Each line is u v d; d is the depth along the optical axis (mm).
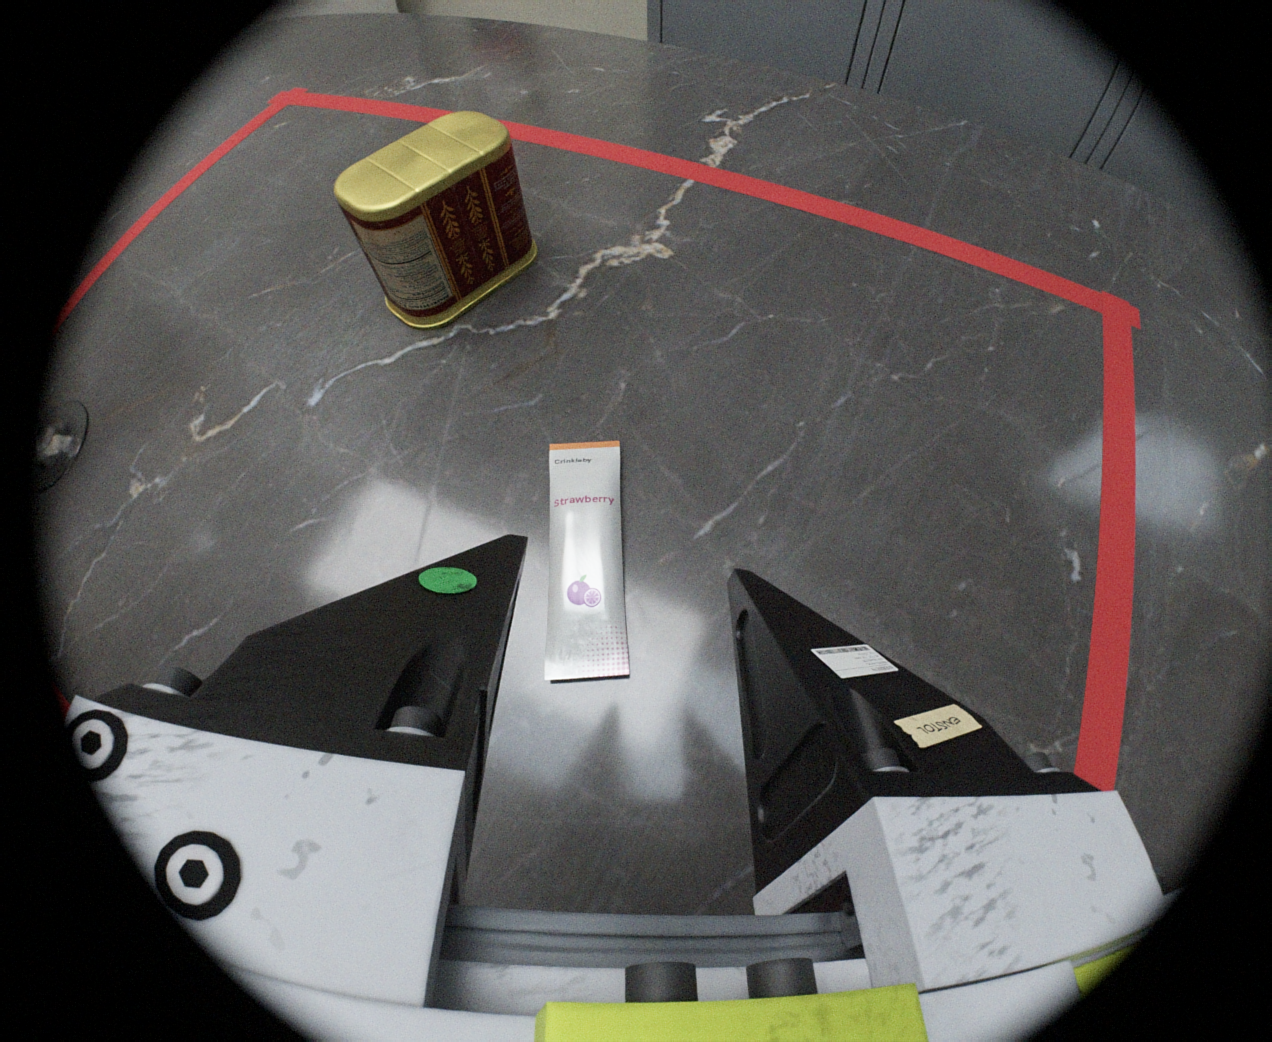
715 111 441
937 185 404
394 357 318
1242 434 309
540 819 216
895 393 312
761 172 402
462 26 524
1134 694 239
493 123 287
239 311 336
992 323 340
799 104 451
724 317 335
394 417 300
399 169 268
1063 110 571
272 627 68
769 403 308
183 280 352
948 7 532
